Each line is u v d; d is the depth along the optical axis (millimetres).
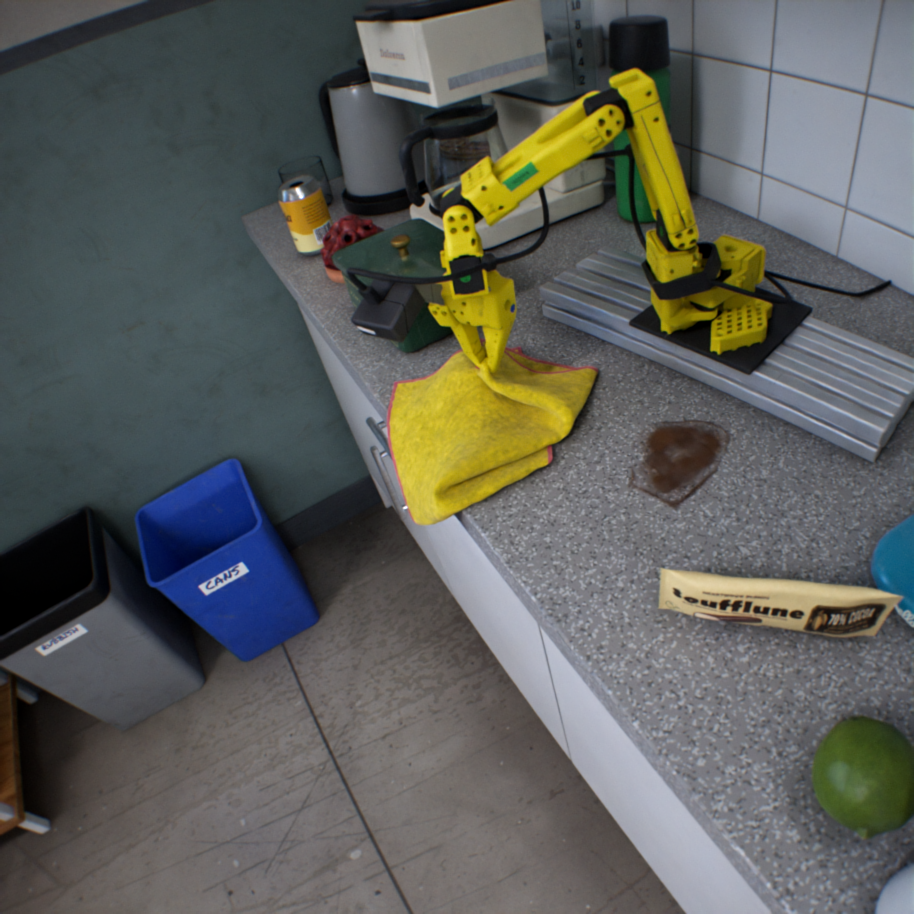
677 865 765
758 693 409
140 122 920
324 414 1531
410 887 1135
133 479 1331
